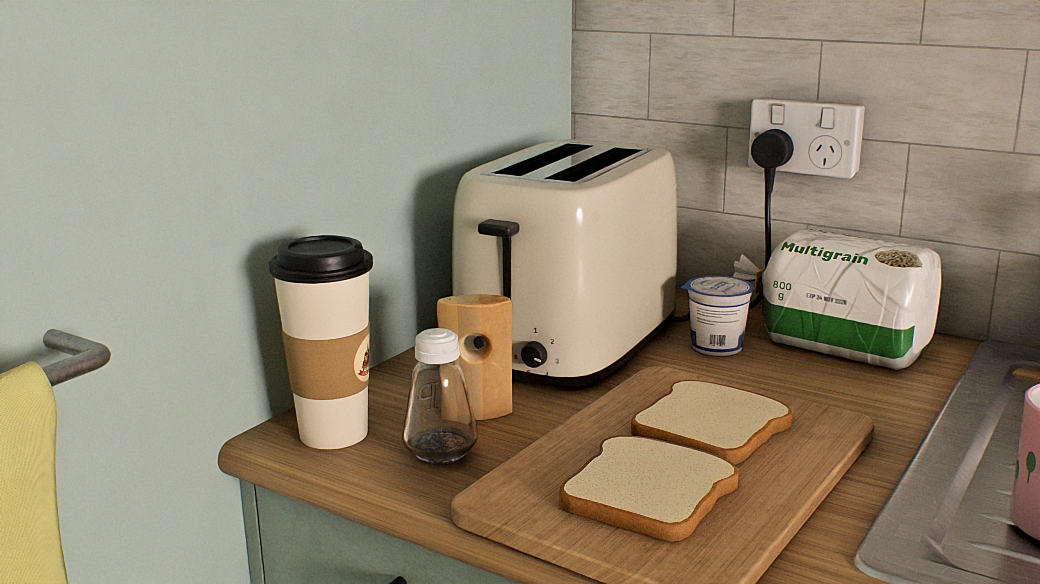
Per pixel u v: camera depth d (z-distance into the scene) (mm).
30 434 633
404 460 841
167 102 770
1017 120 1003
